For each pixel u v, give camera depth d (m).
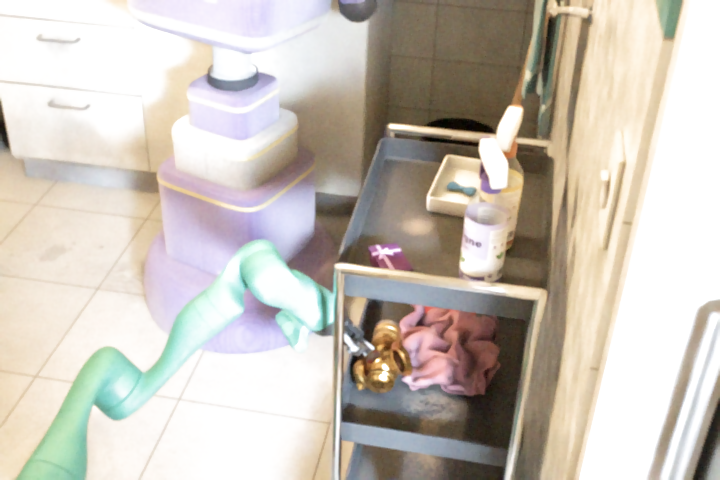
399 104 3.452
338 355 1.556
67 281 2.864
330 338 2.666
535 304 1.423
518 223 1.696
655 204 0.896
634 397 1.029
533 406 1.948
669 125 0.850
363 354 1.891
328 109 2.915
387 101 3.421
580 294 1.294
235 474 2.242
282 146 2.506
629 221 0.968
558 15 1.782
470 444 1.635
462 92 3.377
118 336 2.654
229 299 1.499
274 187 2.467
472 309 1.477
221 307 1.498
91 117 3.104
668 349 0.985
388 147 1.873
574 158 1.716
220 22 2.151
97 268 2.923
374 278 1.455
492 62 3.293
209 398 2.455
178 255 2.638
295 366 2.565
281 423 2.385
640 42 1.010
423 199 1.759
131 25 2.890
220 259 2.552
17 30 2.978
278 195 2.485
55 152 3.211
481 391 1.775
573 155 1.750
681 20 0.831
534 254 1.616
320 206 3.201
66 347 2.611
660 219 0.904
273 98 2.467
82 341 2.633
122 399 1.515
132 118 3.075
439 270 1.571
